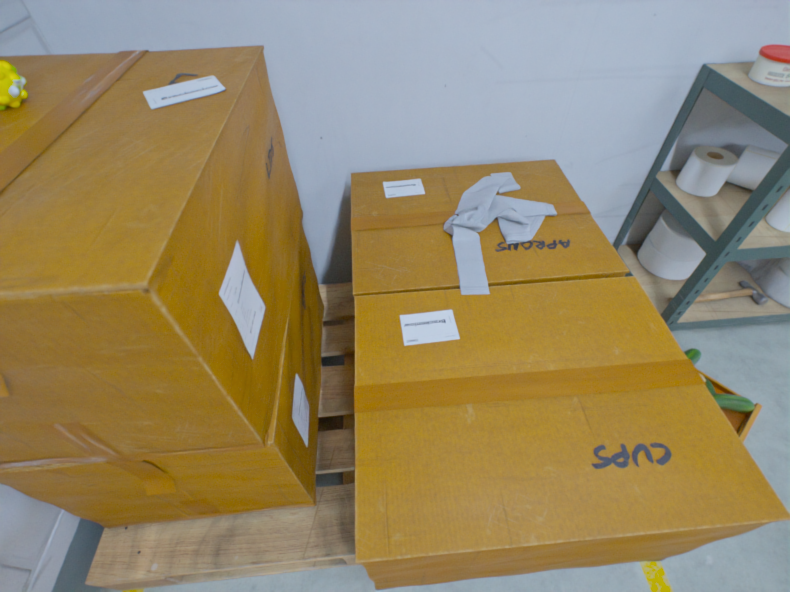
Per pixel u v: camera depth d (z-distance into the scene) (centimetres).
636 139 121.6
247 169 62.5
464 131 114.7
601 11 95.3
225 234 51.1
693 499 56.1
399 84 103.5
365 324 77.6
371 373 70.5
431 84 104.2
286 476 75.7
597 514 55.1
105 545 86.5
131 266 34.4
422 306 80.3
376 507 56.1
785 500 103.1
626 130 119.0
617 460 59.9
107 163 46.1
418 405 66.2
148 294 34.3
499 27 95.8
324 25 92.4
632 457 60.0
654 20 97.7
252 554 84.9
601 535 53.4
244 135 61.6
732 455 60.1
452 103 108.4
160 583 89.6
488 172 112.4
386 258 89.9
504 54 100.4
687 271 137.9
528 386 68.2
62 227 38.3
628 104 113.1
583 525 54.2
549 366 70.9
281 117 107.1
